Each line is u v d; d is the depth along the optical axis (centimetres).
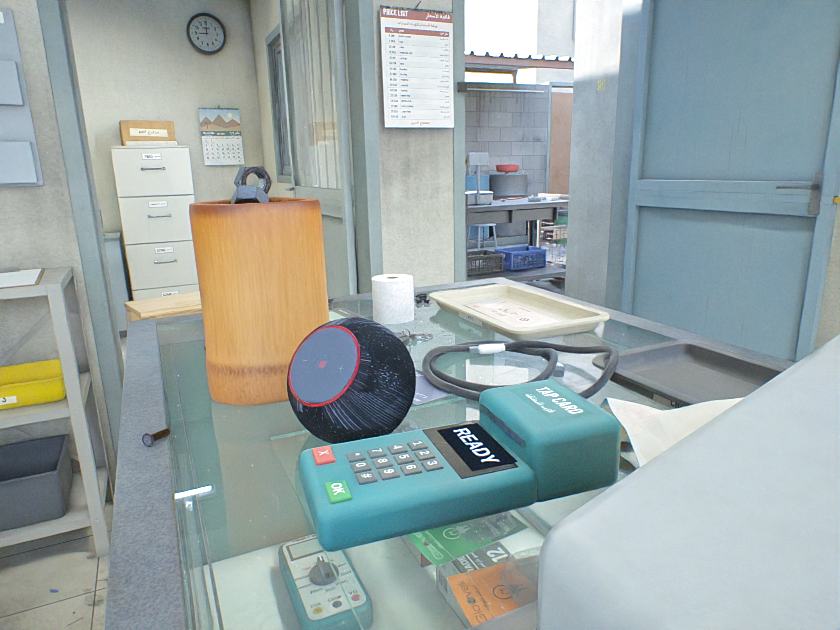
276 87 408.1
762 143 221.5
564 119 907.5
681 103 251.0
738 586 8.1
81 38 400.0
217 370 50.7
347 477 33.4
